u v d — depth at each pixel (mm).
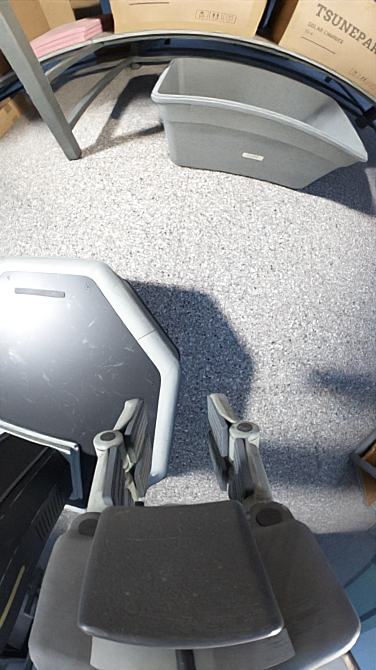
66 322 296
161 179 522
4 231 484
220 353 588
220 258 562
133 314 309
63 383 305
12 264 277
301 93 280
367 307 623
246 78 276
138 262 544
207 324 577
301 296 594
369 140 555
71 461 300
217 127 329
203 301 570
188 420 599
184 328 573
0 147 403
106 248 531
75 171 489
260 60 320
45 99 162
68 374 304
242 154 425
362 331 629
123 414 130
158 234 540
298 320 601
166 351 322
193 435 606
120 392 315
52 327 295
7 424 293
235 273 570
